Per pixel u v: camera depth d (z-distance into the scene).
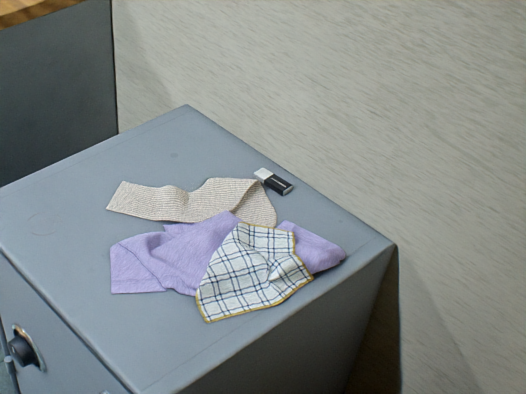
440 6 0.865
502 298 1.001
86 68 1.489
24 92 1.424
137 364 0.948
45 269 1.069
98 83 1.535
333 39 1.022
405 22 0.914
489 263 0.990
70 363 1.113
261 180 1.205
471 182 0.950
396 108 0.991
